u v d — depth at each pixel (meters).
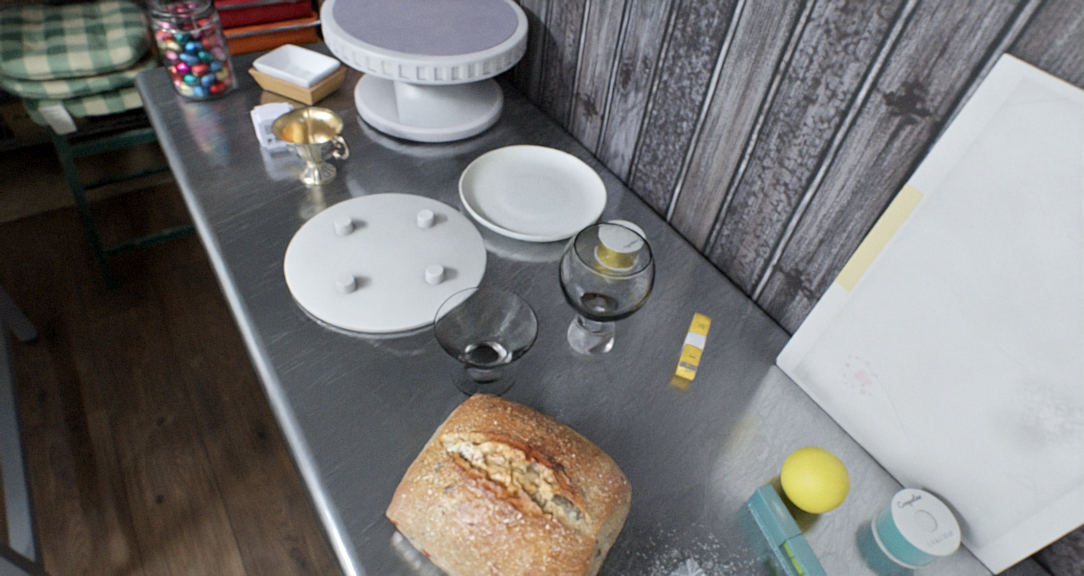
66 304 1.762
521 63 1.141
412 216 0.853
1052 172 0.496
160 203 2.087
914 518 0.596
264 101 1.020
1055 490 0.548
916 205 0.585
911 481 0.655
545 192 0.925
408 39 0.887
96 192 2.079
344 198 0.877
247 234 0.806
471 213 0.857
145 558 1.335
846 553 0.605
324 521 0.573
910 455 0.649
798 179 0.721
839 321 0.678
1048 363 0.529
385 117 0.983
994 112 0.518
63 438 1.495
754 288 0.844
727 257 0.869
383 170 0.932
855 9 0.596
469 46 0.895
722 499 0.629
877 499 0.650
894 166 0.619
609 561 0.573
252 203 0.848
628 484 0.572
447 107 0.996
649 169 0.941
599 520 0.523
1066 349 0.517
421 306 0.744
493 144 1.013
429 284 0.770
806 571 0.555
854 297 0.657
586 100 1.014
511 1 1.025
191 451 1.509
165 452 1.500
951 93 0.552
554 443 0.543
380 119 0.981
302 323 0.718
